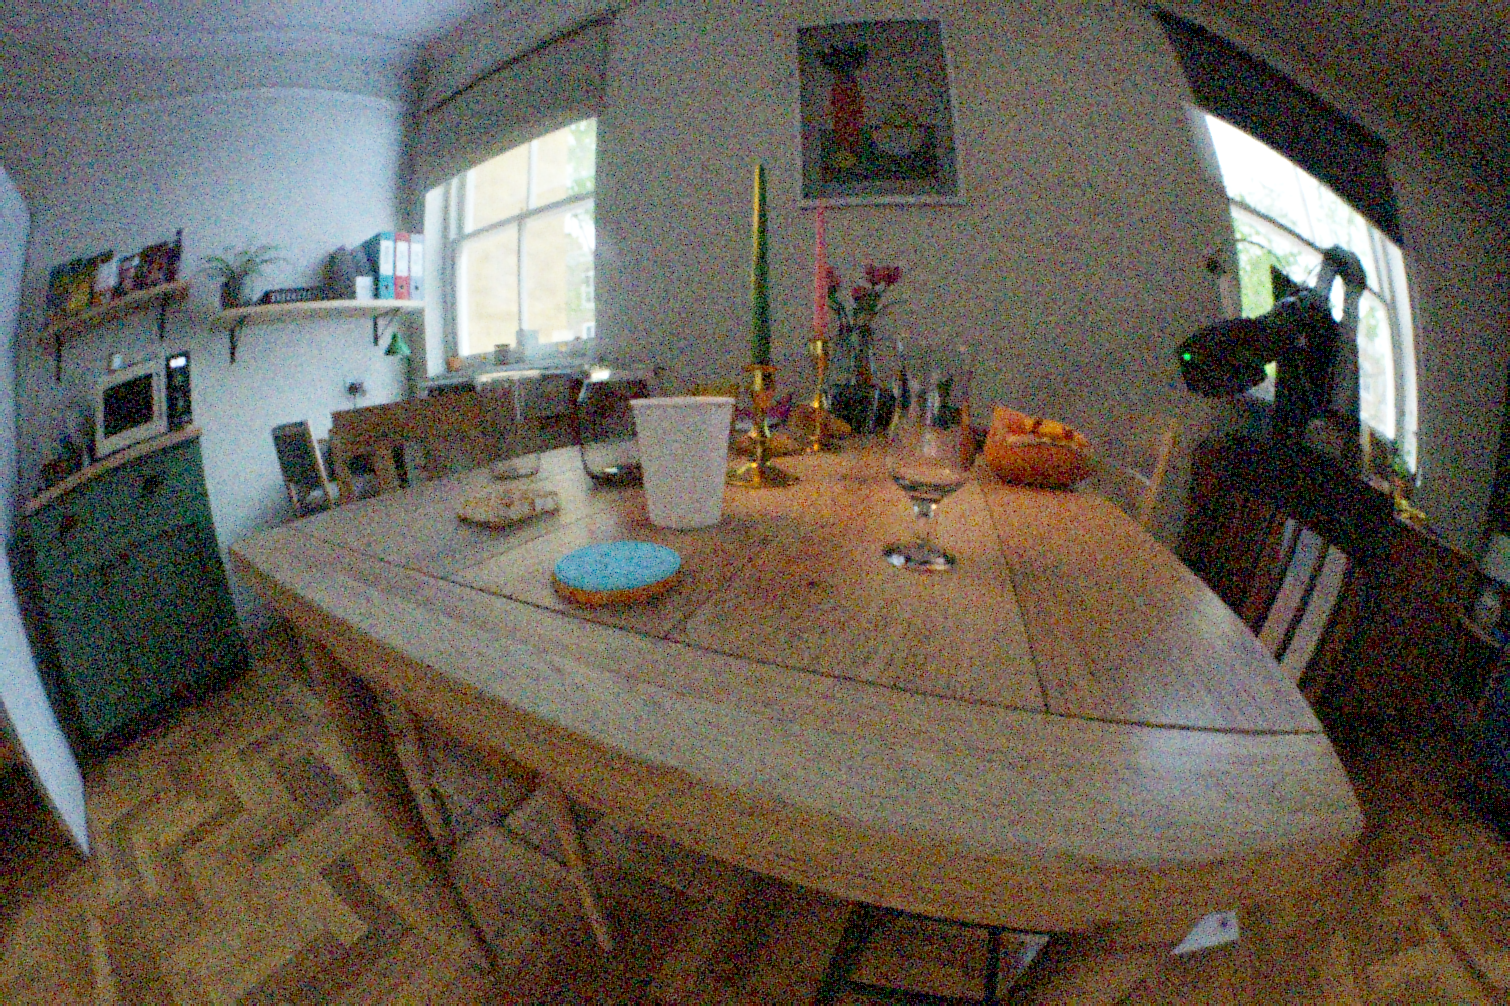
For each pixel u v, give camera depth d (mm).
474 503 395
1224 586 860
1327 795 68
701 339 1569
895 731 155
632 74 1334
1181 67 561
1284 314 330
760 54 1165
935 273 1227
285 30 627
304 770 953
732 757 146
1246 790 95
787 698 175
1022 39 829
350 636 219
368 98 1400
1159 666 174
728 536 353
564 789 276
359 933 593
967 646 205
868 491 491
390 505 460
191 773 780
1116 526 383
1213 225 795
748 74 1206
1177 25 429
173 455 934
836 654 203
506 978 595
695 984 625
